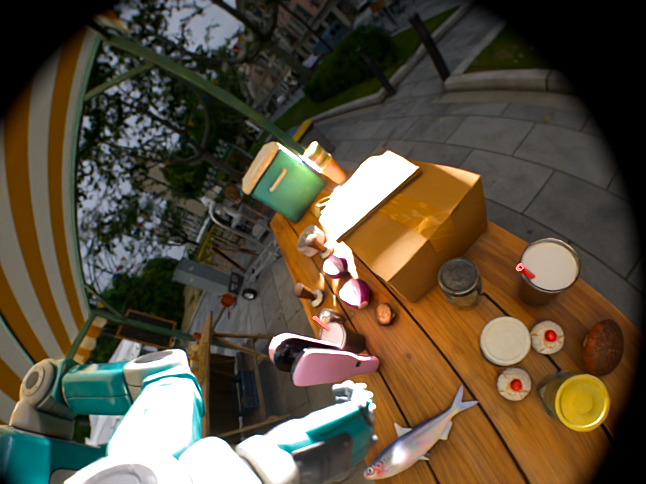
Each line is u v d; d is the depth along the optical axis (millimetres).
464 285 206
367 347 397
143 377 158
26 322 633
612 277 262
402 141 1489
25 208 474
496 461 148
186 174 21679
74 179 769
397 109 1667
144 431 75
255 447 77
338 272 485
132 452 56
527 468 113
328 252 592
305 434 89
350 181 420
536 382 148
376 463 255
